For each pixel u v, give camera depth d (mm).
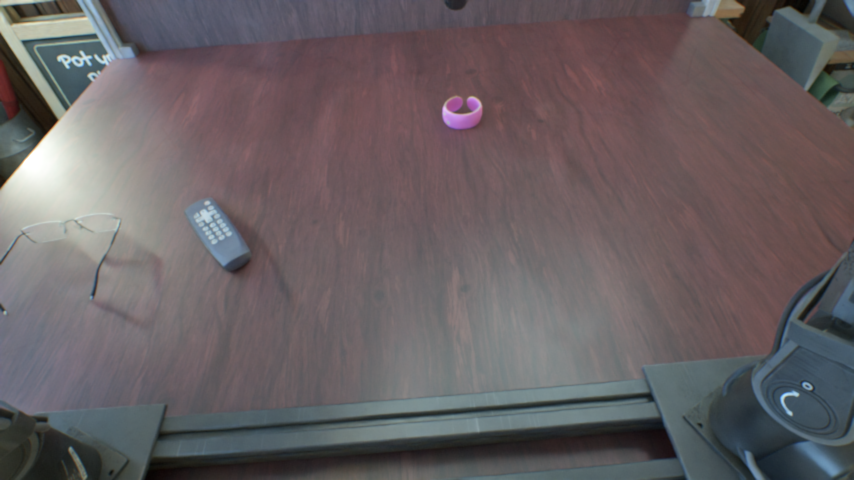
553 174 712
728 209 644
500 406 430
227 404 482
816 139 744
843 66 1601
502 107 848
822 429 285
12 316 572
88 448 391
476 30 1079
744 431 357
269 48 1065
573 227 634
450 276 585
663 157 728
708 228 621
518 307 549
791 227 615
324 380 496
